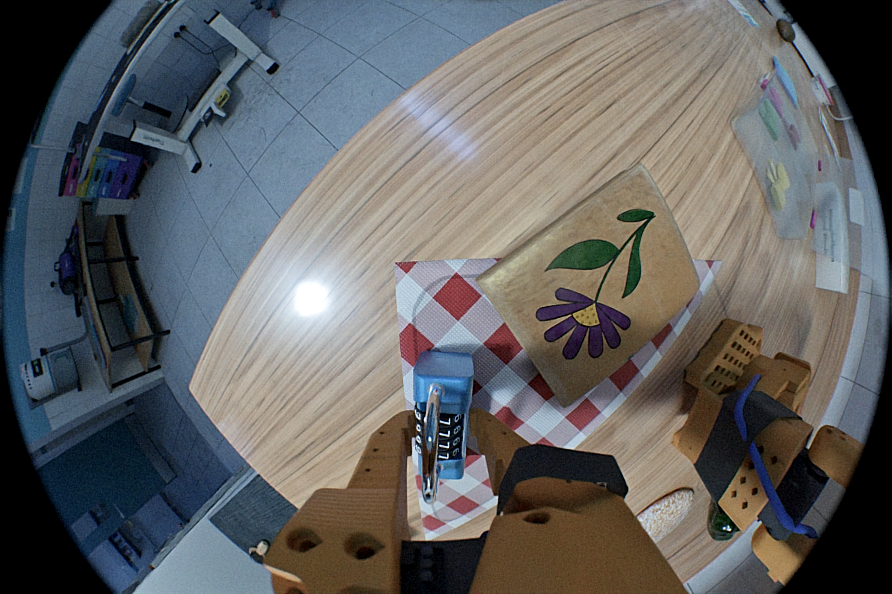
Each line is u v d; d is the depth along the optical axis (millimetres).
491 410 133
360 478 58
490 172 118
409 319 129
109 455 778
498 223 122
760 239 107
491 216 121
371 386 136
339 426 141
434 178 120
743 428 55
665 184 111
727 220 109
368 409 138
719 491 53
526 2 802
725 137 99
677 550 155
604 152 113
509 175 118
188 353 1184
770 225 103
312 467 149
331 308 132
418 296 127
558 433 133
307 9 852
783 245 103
